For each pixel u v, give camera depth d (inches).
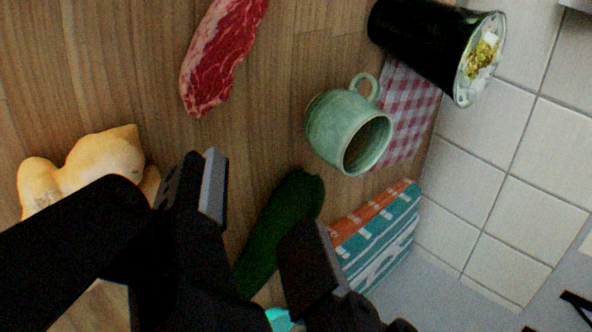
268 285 11.65
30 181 3.14
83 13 4.67
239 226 9.69
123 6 5.47
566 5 15.70
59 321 3.37
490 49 11.11
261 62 9.29
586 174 16.62
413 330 2.92
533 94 18.16
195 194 2.52
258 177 10.13
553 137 17.62
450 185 21.72
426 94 17.63
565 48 17.04
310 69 11.15
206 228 1.99
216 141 8.39
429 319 25.00
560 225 17.50
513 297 19.48
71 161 4.01
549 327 18.26
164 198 2.32
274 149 10.54
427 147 22.30
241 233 9.82
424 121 18.52
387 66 14.67
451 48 10.61
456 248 21.93
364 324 2.52
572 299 17.03
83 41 4.74
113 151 4.68
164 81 6.69
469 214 21.05
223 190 2.81
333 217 14.90
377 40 12.90
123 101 5.76
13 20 3.28
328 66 11.89
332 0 11.15
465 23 10.94
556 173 17.59
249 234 10.19
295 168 11.70
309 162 12.34
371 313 2.81
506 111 19.12
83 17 4.68
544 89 17.79
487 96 19.73
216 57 7.57
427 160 22.63
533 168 18.36
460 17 11.30
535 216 18.39
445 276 23.26
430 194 22.78
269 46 9.41
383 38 12.54
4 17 3.10
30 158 3.45
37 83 3.83
